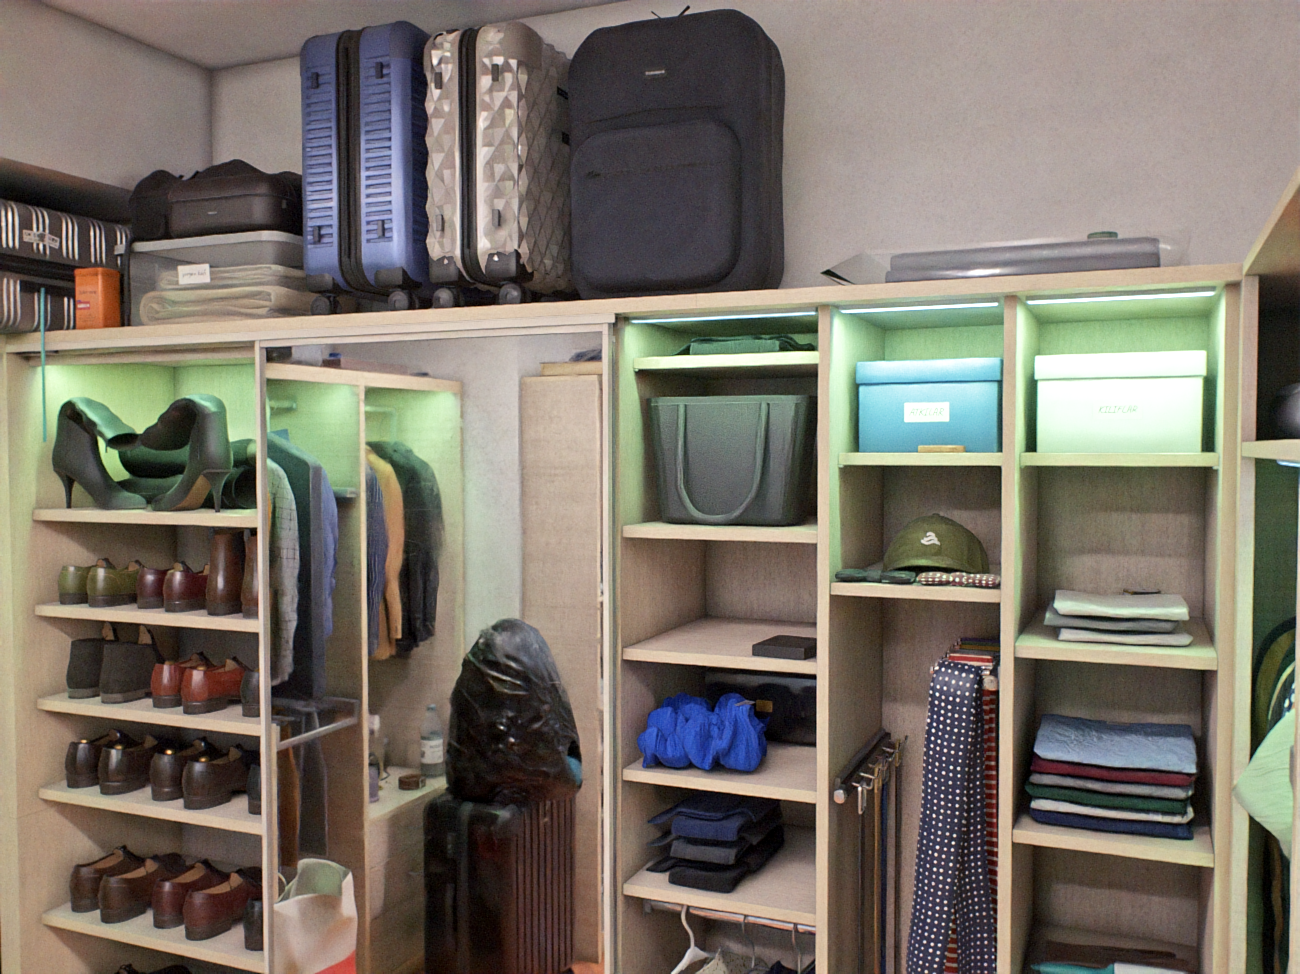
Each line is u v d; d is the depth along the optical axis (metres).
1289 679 1.517
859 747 2.037
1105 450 1.756
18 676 2.503
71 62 2.453
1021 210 2.095
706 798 2.057
